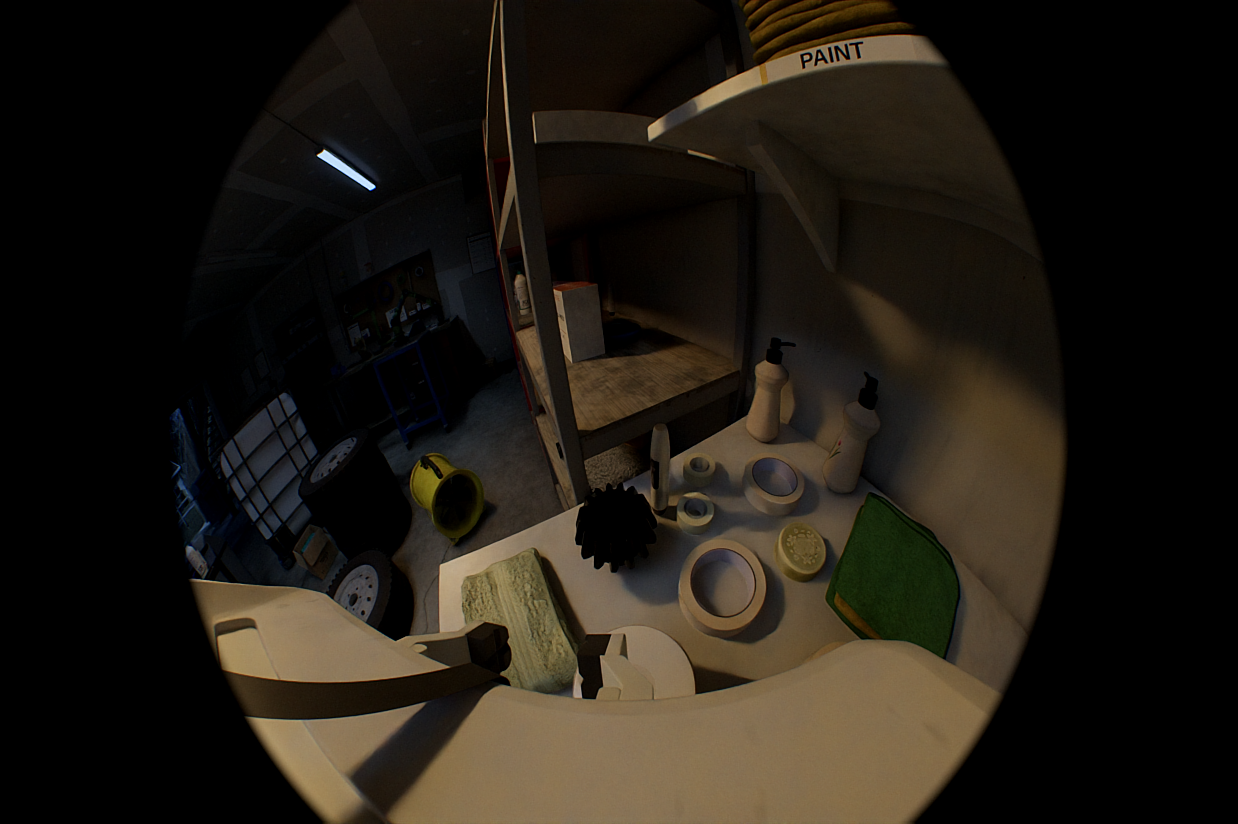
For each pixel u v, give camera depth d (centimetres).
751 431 46.7
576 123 28.6
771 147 16.5
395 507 133.9
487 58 72.3
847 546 25.0
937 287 15.4
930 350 19.0
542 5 15.1
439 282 275.3
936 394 19.3
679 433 94.2
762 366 41.7
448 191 230.3
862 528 23.5
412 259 241.8
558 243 138.4
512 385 313.0
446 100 93.9
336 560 112.9
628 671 5.5
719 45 24.4
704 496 36.2
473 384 338.5
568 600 28.2
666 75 39.1
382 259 219.7
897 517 22.5
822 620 20.4
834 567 24.7
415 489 130.8
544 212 44.5
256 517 67.2
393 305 250.3
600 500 31.1
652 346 71.9
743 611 22.4
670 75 38.3
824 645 16.8
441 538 138.8
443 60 57.6
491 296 319.5
